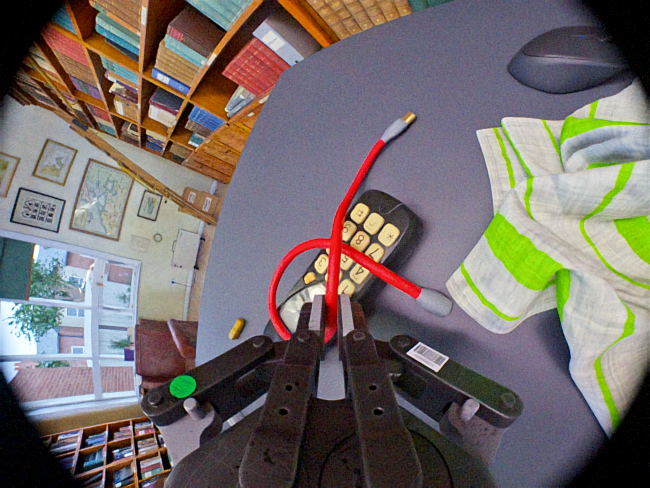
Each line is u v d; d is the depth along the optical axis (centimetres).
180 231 246.4
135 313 203.7
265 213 27.1
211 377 5.2
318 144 24.0
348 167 20.1
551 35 6.0
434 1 24.6
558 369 5.6
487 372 8.5
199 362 32.7
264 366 7.0
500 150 11.0
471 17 13.2
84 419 114.1
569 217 6.3
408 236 12.1
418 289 11.3
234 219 32.8
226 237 33.3
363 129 20.1
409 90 17.5
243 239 29.2
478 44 12.6
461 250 12.1
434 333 11.8
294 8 34.1
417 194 15.1
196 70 63.1
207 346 31.0
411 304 13.4
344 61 26.5
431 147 15.0
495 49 11.3
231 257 30.5
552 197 6.4
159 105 89.4
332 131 23.1
